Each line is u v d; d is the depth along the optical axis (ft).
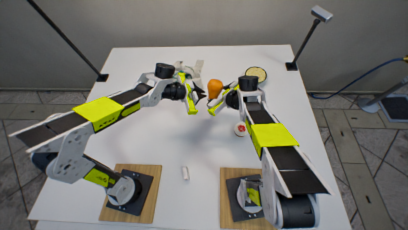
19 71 5.214
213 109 1.816
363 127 4.785
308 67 4.348
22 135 0.868
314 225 0.756
